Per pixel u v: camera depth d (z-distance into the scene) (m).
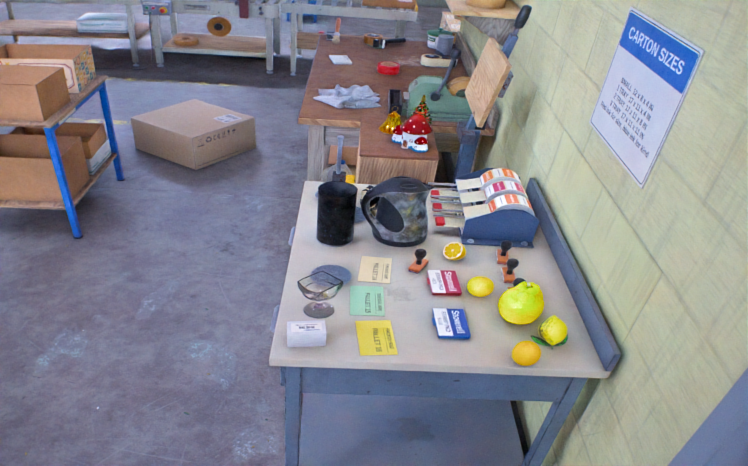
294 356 1.394
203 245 3.197
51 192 3.031
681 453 1.121
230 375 2.444
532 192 2.084
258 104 4.937
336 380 1.478
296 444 1.659
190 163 3.884
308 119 2.712
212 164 3.985
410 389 1.507
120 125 4.392
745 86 1.034
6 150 3.156
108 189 3.610
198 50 5.453
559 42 2.022
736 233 1.039
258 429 2.233
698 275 1.142
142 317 2.693
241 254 3.154
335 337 1.458
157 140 3.922
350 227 1.760
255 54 5.489
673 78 1.274
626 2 1.525
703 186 1.147
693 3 1.208
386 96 3.010
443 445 1.922
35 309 2.681
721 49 1.108
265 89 5.242
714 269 1.094
